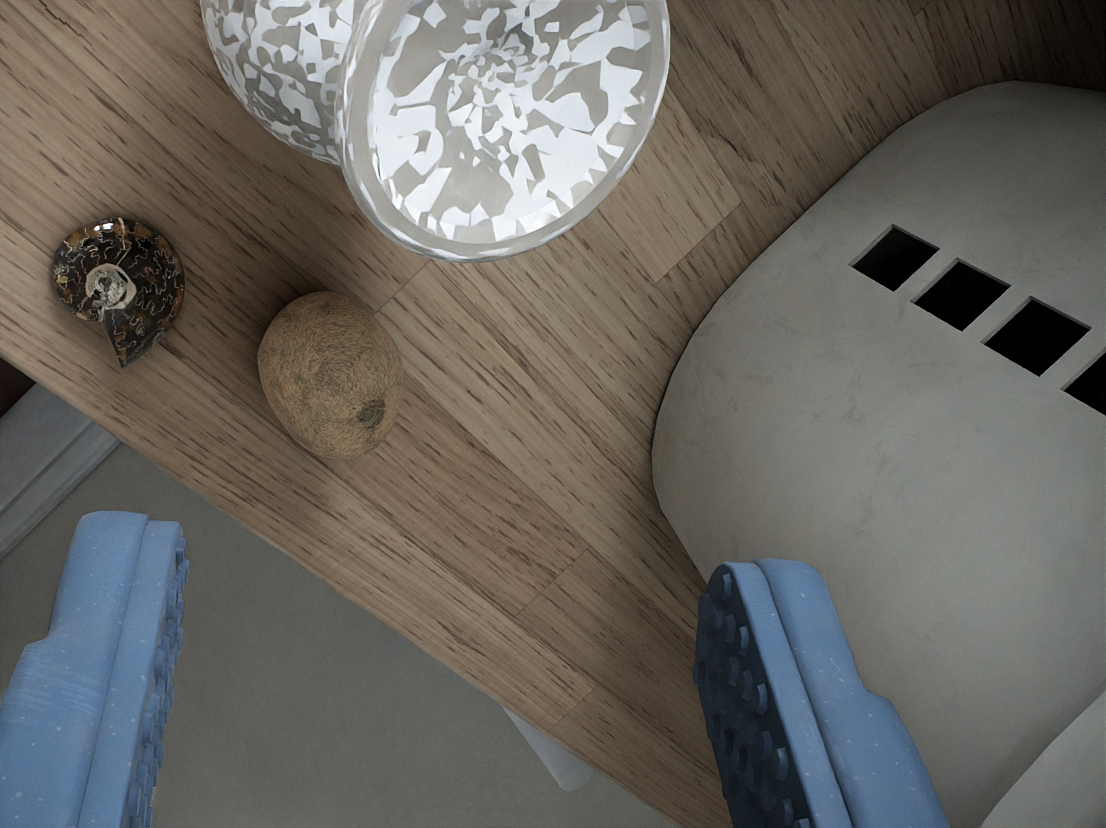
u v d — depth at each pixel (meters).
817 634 0.142
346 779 1.015
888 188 0.495
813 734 0.131
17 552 1.367
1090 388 0.479
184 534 1.245
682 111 0.466
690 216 0.494
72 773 0.116
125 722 0.122
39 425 1.417
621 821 0.882
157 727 0.136
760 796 0.134
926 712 0.383
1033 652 0.362
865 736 0.130
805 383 0.467
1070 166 0.450
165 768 1.119
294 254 0.429
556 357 0.502
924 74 0.507
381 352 0.408
